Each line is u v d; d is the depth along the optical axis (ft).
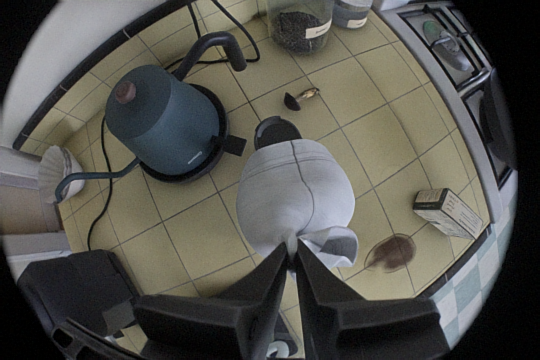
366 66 1.187
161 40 1.121
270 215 0.521
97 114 1.340
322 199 0.651
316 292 0.225
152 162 0.975
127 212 1.221
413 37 1.176
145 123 0.749
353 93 1.175
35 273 0.564
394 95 1.149
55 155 1.106
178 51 1.285
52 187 1.117
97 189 1.264
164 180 1.142
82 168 1.300
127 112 0.752
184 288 1.134
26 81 0.715
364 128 1.145
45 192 1.058
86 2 0.618
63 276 0.696
